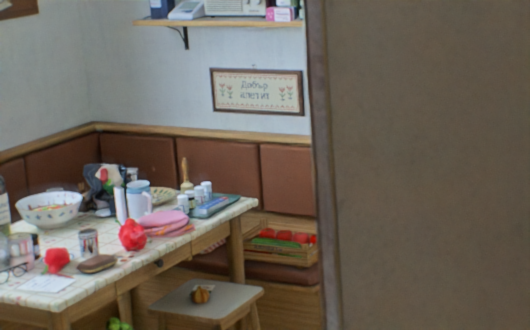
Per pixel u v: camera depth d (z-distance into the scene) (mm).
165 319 3944
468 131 922
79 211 4091
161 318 3940
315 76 987
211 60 4614
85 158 4908
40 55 4738
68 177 4821
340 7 956
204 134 4621
